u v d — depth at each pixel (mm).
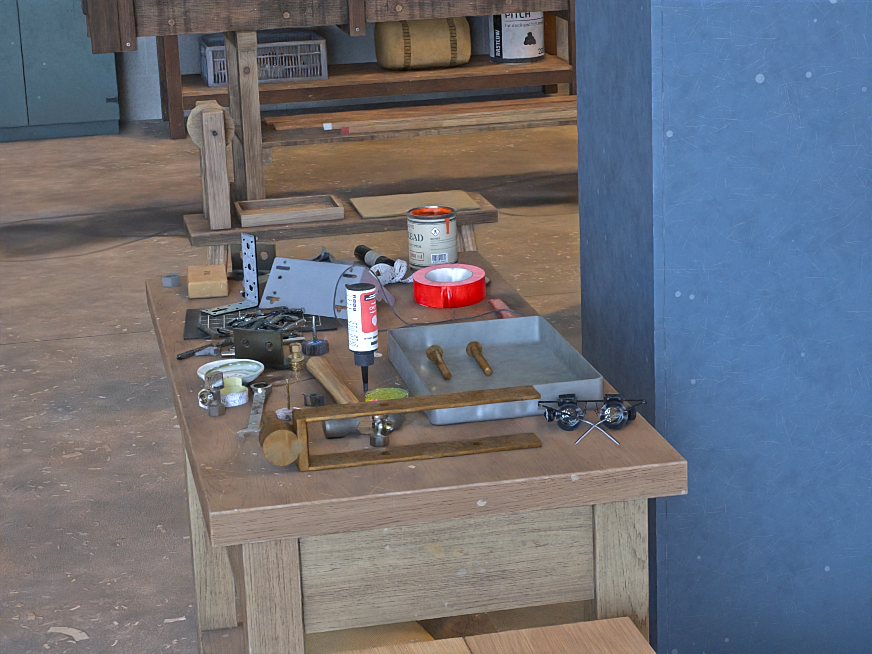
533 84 10124
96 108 9919
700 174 3149
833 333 3268
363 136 7774
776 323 3242
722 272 3200
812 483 3331
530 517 2524
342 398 2723
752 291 3219
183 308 3305
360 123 7947
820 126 3170
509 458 2526
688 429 3259
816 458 3321
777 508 3330
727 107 3129
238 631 3577
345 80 9946
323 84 9894
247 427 2687
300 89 9885
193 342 3103
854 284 3253
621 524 2540
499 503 2454
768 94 3138
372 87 9957
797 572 3369
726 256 3194
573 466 2488
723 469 3290
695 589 3337
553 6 7822
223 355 3007
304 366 2950
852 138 3186
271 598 2467
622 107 3261
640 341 3283
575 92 10168
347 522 2419
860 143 3191
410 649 2384
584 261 3585
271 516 2397
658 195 3143
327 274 3191
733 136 3144
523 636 2407
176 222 7959
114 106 9935
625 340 3370
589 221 3526
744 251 3198
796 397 3284
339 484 2458
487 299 3285
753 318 3232
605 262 3448
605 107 3360
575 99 8309
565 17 7877
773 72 3130
